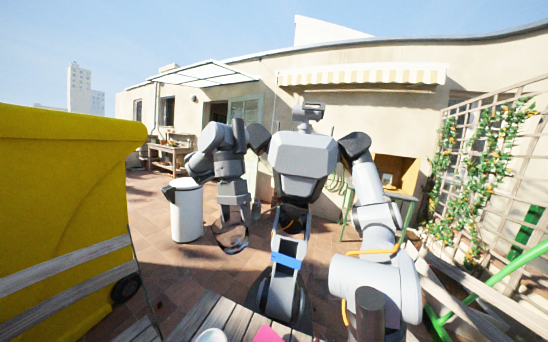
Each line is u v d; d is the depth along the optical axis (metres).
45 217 0.469
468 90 1.396
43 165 0.455
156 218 1.780
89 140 0.597
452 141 1.274
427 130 1.644
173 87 3.797
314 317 0.876
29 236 0.435
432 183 1.504
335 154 0.490
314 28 2.477
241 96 2.637
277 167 0.520
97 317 0.633
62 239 0.528
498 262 0.751
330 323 0.838
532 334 0.621
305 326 0.706
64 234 0.535
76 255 0.364
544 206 0.598
